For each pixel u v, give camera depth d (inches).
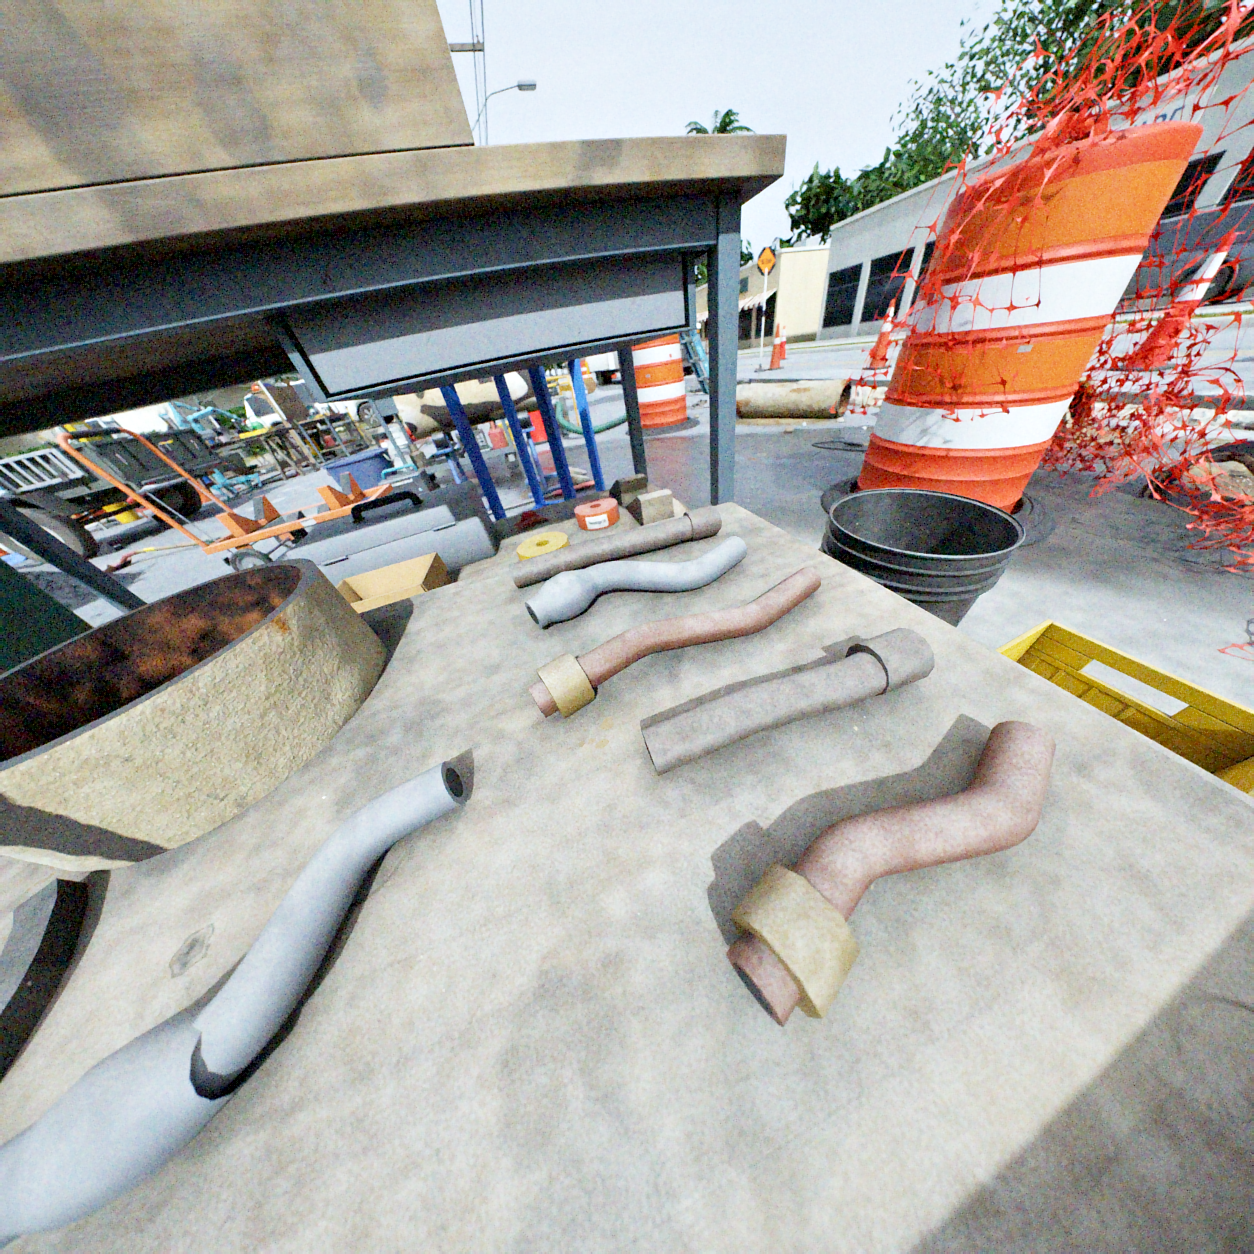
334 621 11.87
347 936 6.85
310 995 6.16
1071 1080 4.27
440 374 18.10
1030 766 6.37
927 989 5.16
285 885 7.80
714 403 23.50
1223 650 26.00
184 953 6.92
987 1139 4.05
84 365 20.35
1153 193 25.60
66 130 9.10
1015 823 5.69
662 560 17.35
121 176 9.87
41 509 123.36
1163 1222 3.45
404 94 10.87
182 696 7.91
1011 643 20.87
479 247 14.86
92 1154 3.91
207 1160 4.74
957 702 8.96
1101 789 6.83
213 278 12.65
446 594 18.16
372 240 13.60
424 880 7.53
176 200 10.50
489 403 74.26
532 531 39.31
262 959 5.53
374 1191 4.39
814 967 4.48
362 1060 5.42
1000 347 32.27
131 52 8.78
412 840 8.28
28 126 8.85
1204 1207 3.46
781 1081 4.70
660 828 7.76
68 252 10.30
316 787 9.87
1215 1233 3.35
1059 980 4.97
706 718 8.33
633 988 5.73
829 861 5.72
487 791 9.06
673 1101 4.71
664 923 6.38
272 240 12.54
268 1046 5.66
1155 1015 4.54
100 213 10.11
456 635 15.00
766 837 7.27
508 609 15.99
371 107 10.80
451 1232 4.09
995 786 6.22
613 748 9.56
